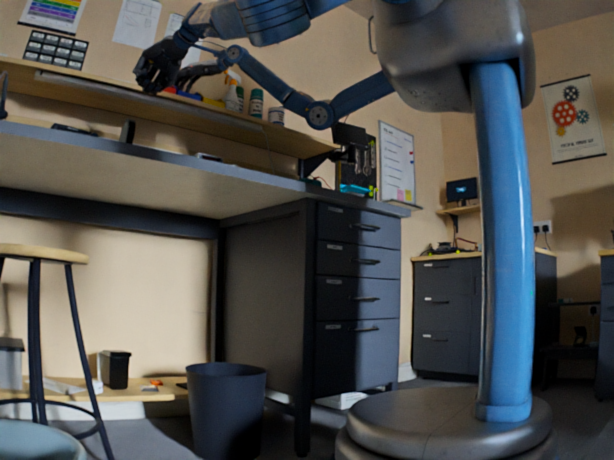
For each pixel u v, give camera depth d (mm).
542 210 2663
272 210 1587
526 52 847
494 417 793
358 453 841
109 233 1621
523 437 725
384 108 2886
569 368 2349
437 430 776
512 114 873
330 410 1995
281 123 1975
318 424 1747
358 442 874
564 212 2533
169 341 1754
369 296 1585
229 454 1229
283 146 2089
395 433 791
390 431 803
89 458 1066
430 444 740
